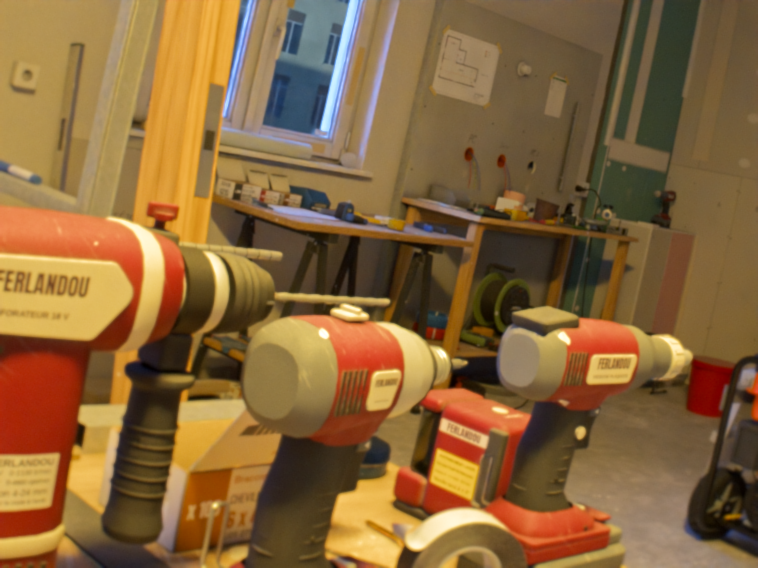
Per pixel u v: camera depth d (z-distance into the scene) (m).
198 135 1.442
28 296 0.498
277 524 0.531
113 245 0.543
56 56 3.463
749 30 6.482
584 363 0.740
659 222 6.364
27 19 3.363
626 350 0.779
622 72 6.088
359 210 4.674
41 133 3.453
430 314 4.748
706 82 6.598
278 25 4.284
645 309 6.082
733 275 6.253
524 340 0.733
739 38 6.514
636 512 3.548
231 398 3.875
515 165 5.399
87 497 0.769
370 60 4.736
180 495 0.712
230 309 0.613
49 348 0.513
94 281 0.525
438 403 0.903
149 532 0.587
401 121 4.809
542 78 5.481
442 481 0.883
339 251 4.610
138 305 0.549
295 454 0.543
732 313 6.210
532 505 0.743
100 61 3.597
